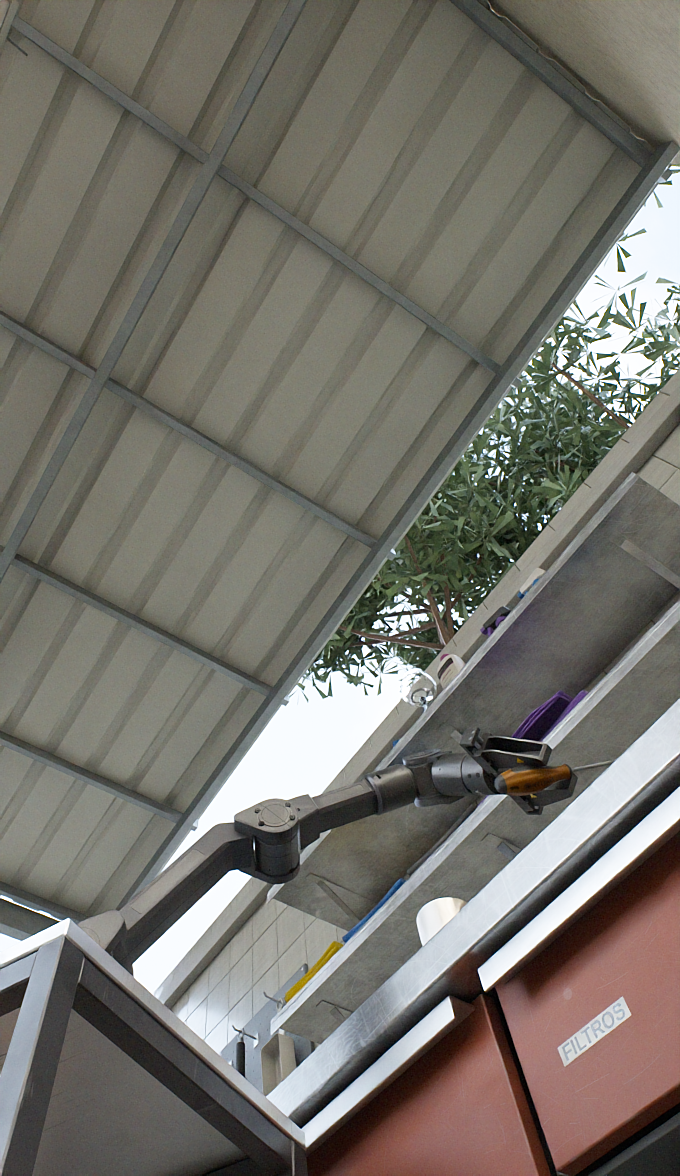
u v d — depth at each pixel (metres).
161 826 4.157
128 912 0.814
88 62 2.760
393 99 2.834
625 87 2.664
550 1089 0.536
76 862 4.264
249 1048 2.087
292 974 2.112
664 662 1.191
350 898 1.900
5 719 3.845
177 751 3.963
